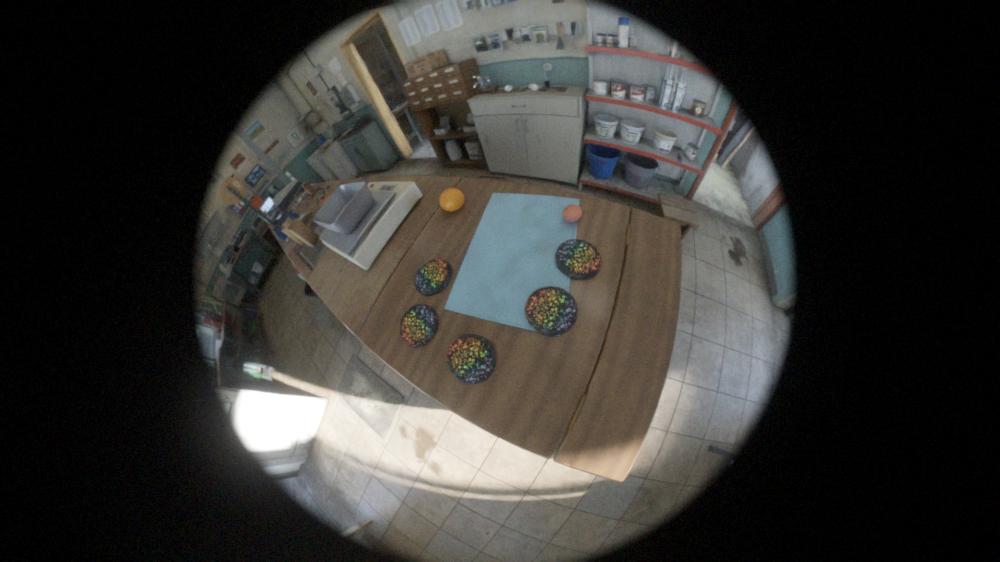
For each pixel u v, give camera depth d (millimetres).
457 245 521
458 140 2206
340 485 925
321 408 1254
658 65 648
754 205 1074
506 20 778
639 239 412
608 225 447
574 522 631
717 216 1253
